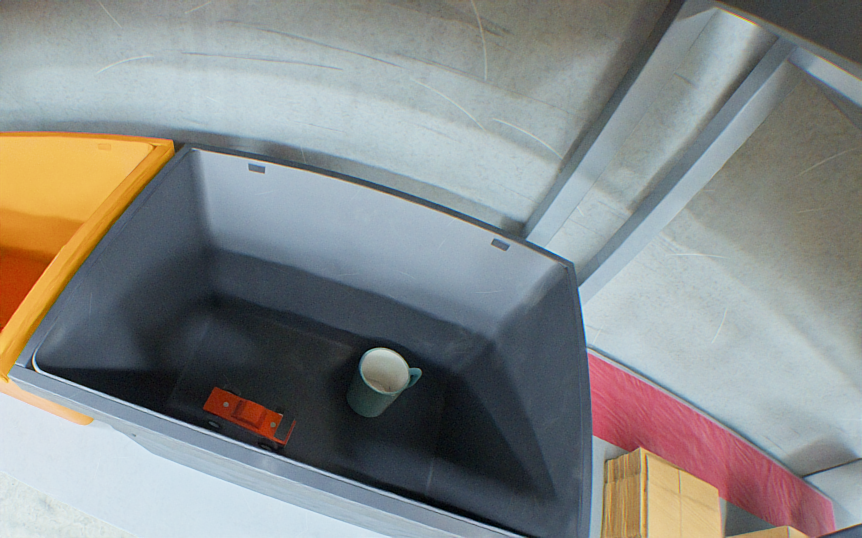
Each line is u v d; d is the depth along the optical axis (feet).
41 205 1.954
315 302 2.009
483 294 1.554
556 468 1.042
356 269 1.724
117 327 1.407
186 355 2.117
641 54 0.768
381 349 1.847
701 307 1.622
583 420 0.995
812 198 0.726
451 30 1.151
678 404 2.174
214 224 1.766
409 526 0.930
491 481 1.386
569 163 1.358
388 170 1.972
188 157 1.427
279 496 1.719
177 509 1.867
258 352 2.188
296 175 1.406
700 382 2.073
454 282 1.569
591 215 1.614
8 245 2.382
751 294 1.319
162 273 1.588
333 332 2.161
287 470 0.926
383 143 1.827
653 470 1.624
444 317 1.762
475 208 1.954
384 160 1.922
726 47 0.578
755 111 0.606
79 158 1.601
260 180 1.478
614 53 0.887
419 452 1.985
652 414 2.130
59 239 2.185
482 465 1.492
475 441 1.617
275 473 0.923
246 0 1.299
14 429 2.000
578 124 1.249
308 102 1.748
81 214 1.945
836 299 0.920
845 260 0.762
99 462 1.945
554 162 1.481
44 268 2.435
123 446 1.980
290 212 1.575
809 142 0.586
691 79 0.769
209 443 0.947
